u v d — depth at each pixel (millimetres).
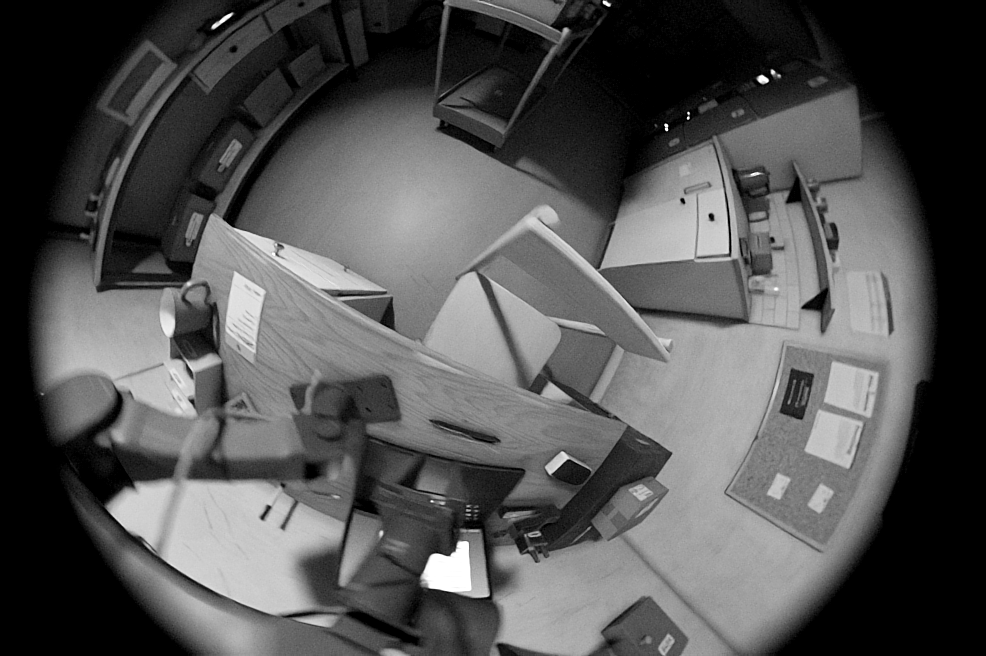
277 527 136
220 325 193
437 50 787
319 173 786
